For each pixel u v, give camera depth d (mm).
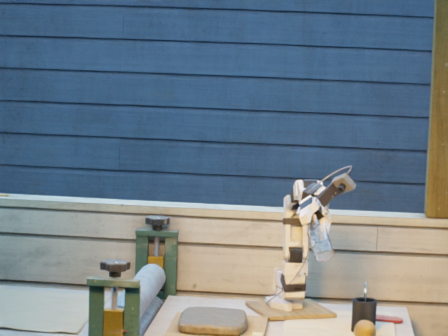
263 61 4433
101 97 4497
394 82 4406
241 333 2512
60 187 4543
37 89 4515
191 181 4498
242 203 4490
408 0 4366
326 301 2980
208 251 2993
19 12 4493
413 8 4367
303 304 2814
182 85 4467
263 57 4431
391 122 4414
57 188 4545
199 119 4473
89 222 3011
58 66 4500
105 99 4496
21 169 4552
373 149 4435
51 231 3022
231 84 4451
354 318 2592
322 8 4396
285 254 2724
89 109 4505
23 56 4507
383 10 4377
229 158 4478
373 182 4446
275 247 2981
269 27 4419
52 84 4508
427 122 4404
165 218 2936
